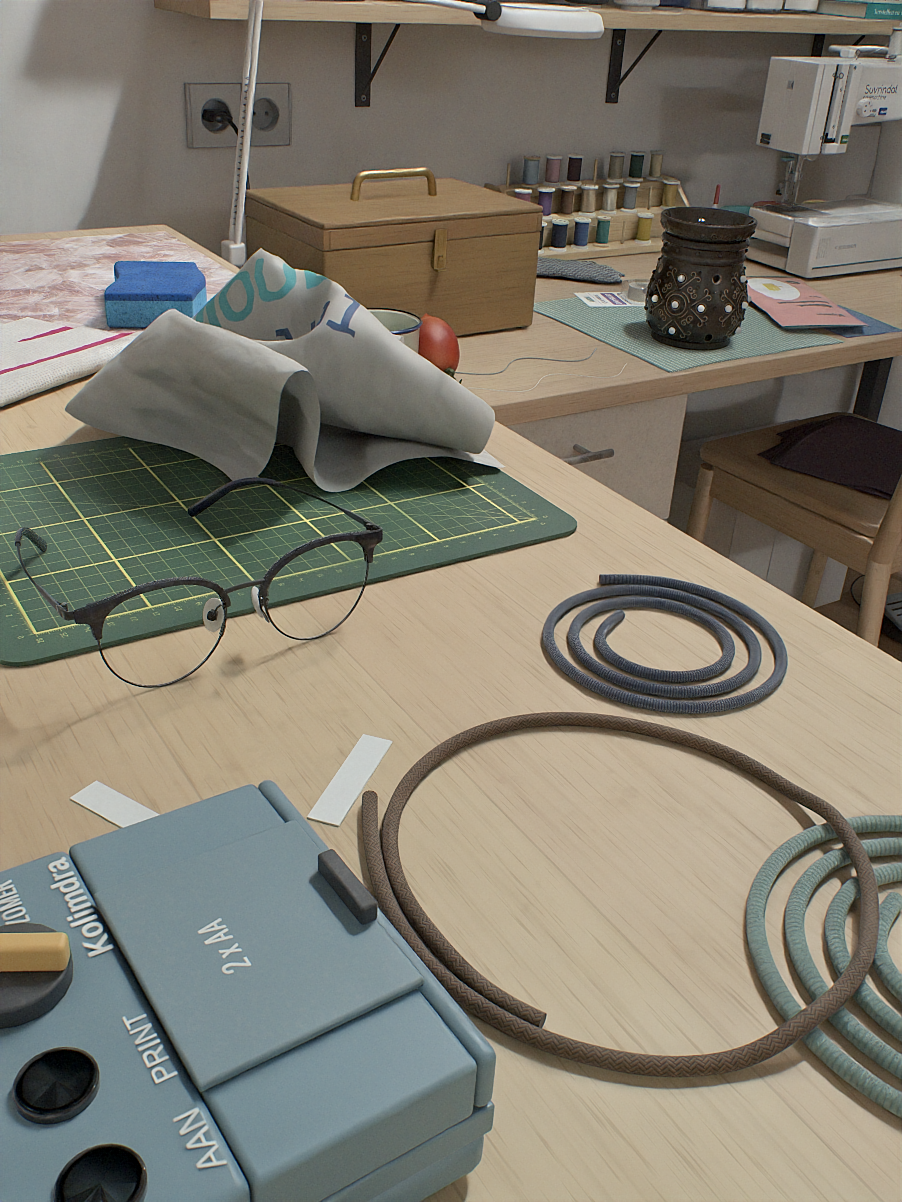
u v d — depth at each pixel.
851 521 1.732
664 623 0.531
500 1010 0.325
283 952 0.282
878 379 2.449
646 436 1.389
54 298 0.932
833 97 1.685
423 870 0.381
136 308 0.865
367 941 0.287
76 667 0.473
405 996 0.276
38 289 0.952
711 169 2.070
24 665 0.471
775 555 2.269
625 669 0.491
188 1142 0.240
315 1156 0.240
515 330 1.454
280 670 0.480
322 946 0.285
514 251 1.397
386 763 0.429
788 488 1.815
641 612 0.539
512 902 0.370
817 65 1.651
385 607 0.530
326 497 0.624
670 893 0.377
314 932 0.288
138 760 0.423
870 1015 0.335
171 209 1.590
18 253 1.051
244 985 0.273
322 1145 0.242
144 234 1.144
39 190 1.490
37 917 0.292
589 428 1.333
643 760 0.439
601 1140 0.297
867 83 1.715
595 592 0.544
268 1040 0.259
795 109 1.699
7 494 0.605
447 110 1.745
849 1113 0.308
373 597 0.537
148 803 0.402
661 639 0.518
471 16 1.494
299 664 0.484
